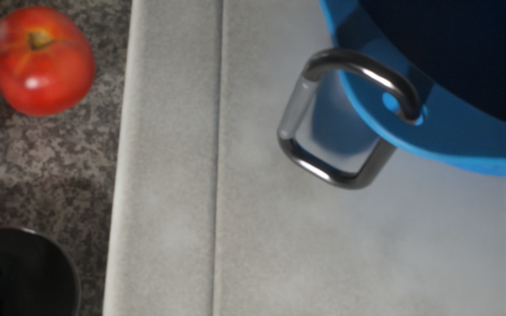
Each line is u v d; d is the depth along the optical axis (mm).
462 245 207
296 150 201
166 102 210
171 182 200
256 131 211
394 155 215
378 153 182
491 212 212
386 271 200
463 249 206
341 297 195
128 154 202
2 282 423
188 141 206
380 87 163
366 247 202
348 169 210
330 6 175
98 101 512
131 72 213
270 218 201
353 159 212
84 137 499
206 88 213
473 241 208
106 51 529
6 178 479
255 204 201
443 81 224
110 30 536
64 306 424
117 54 529
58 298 425
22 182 480
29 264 430
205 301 189
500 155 166
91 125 504
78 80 466
